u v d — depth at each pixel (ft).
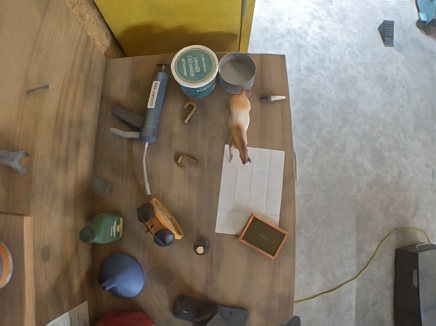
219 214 2.305
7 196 1.196
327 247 4.973
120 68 2.552
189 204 2.321
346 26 5.867
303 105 5.477
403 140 5.349
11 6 1.151
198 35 2.928
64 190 1.841
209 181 2.355
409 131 5.388
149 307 2.158
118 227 2.155
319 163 5.265
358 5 6.015
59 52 1.671
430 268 4.024
